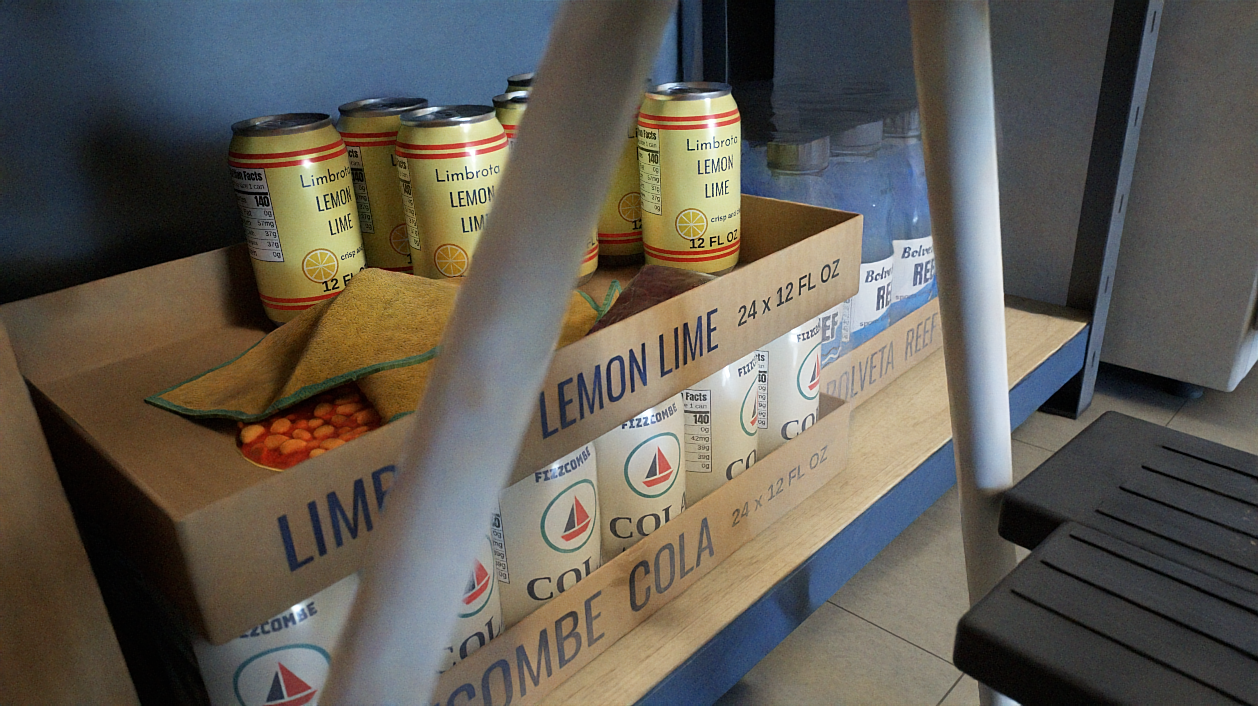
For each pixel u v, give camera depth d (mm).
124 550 344
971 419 345
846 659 591
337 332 440
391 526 146
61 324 488
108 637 262
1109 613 292
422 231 514
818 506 580
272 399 431
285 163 491
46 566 245
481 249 146
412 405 398
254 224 508
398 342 442
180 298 531
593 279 605
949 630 612
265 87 724
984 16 257
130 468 401
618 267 625
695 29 1058
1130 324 877
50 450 383
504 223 144
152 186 682
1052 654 277
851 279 555
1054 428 853
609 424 417
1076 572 309
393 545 146
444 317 454
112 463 311
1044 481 363
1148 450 381
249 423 421
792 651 600
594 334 395
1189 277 827
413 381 414
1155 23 735
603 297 572
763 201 594
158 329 526
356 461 319
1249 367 869
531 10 893
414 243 524
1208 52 760
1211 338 830
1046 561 316
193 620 302
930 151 284
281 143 490
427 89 831
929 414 684
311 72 748
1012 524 357
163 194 689
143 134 668
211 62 690
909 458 628
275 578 306
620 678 450
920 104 279
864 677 576
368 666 146
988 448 352
